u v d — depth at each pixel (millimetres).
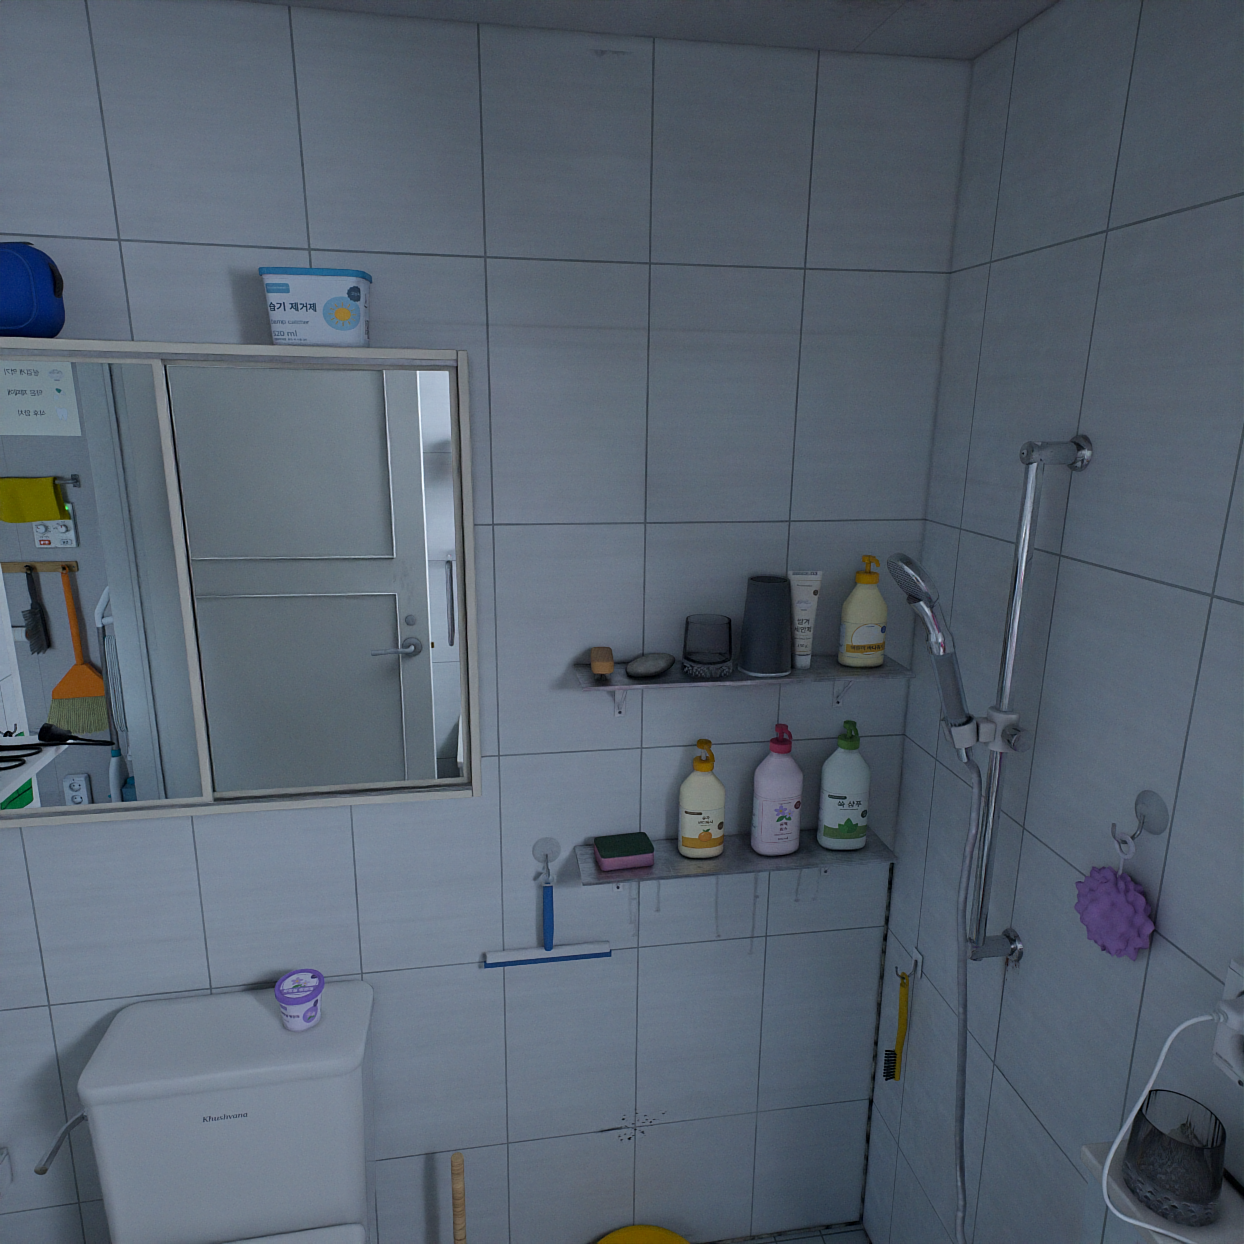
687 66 1294
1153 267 1010
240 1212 1414
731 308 1388
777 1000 1728
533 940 1607
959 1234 1274
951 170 1392
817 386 1441
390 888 1536
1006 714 1195
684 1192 1805
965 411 1396
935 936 1540
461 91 1255
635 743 1545
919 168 1383
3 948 1451
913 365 1459
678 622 1502
